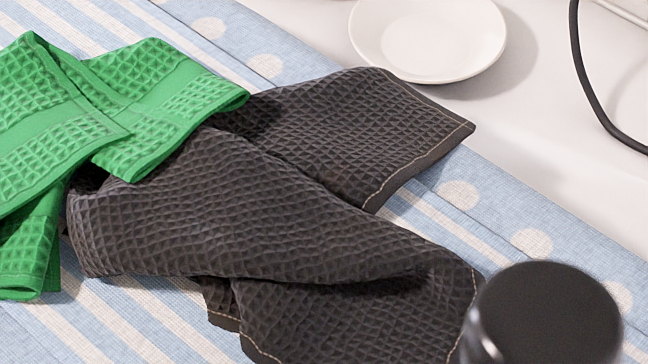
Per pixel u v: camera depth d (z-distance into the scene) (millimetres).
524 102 728
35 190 556
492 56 723
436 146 614
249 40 675
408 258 532
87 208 542
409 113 631
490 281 218
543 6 790
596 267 565
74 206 546
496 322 212
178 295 552
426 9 772
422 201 590
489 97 731
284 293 533
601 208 670
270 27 683
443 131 623
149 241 532
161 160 562
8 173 567
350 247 535
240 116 613
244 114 613
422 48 749
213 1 698
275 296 531
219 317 536
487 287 217
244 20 687
